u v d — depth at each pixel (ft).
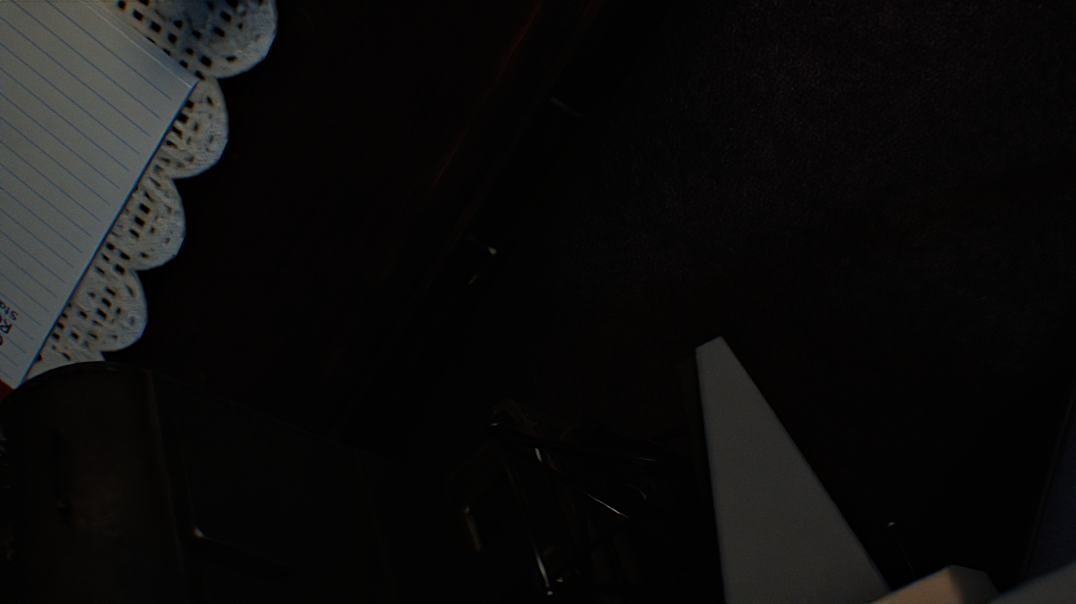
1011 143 4.448
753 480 0.365
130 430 0.411
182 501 0.400
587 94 4.382
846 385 5.082
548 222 5.153
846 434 5.184
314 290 1.921
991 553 5.232
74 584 0.379
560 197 5.085
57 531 0.389
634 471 0.449
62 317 2.105
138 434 0.411
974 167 4.528
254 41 1.751
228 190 1.885
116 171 1.900
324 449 0.457
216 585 0.385
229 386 2.061
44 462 0.403
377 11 1.681
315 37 1.726
